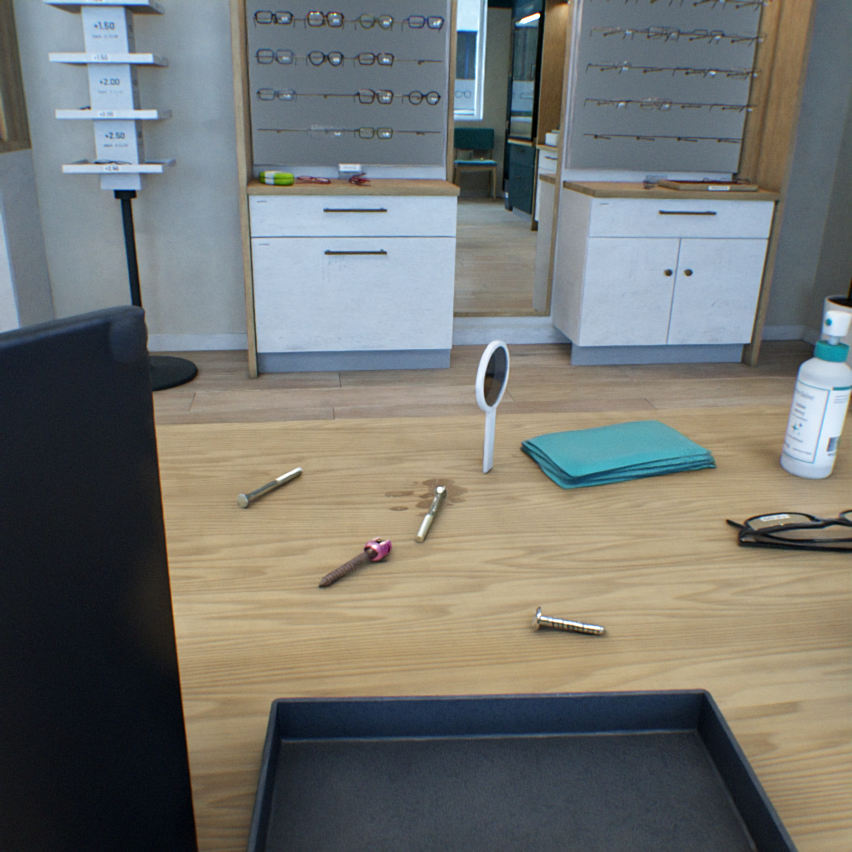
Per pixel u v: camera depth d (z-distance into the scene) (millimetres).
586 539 565
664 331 3375
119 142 2786
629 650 449
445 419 776
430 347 3258
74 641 224
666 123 3378
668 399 3054
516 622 472
